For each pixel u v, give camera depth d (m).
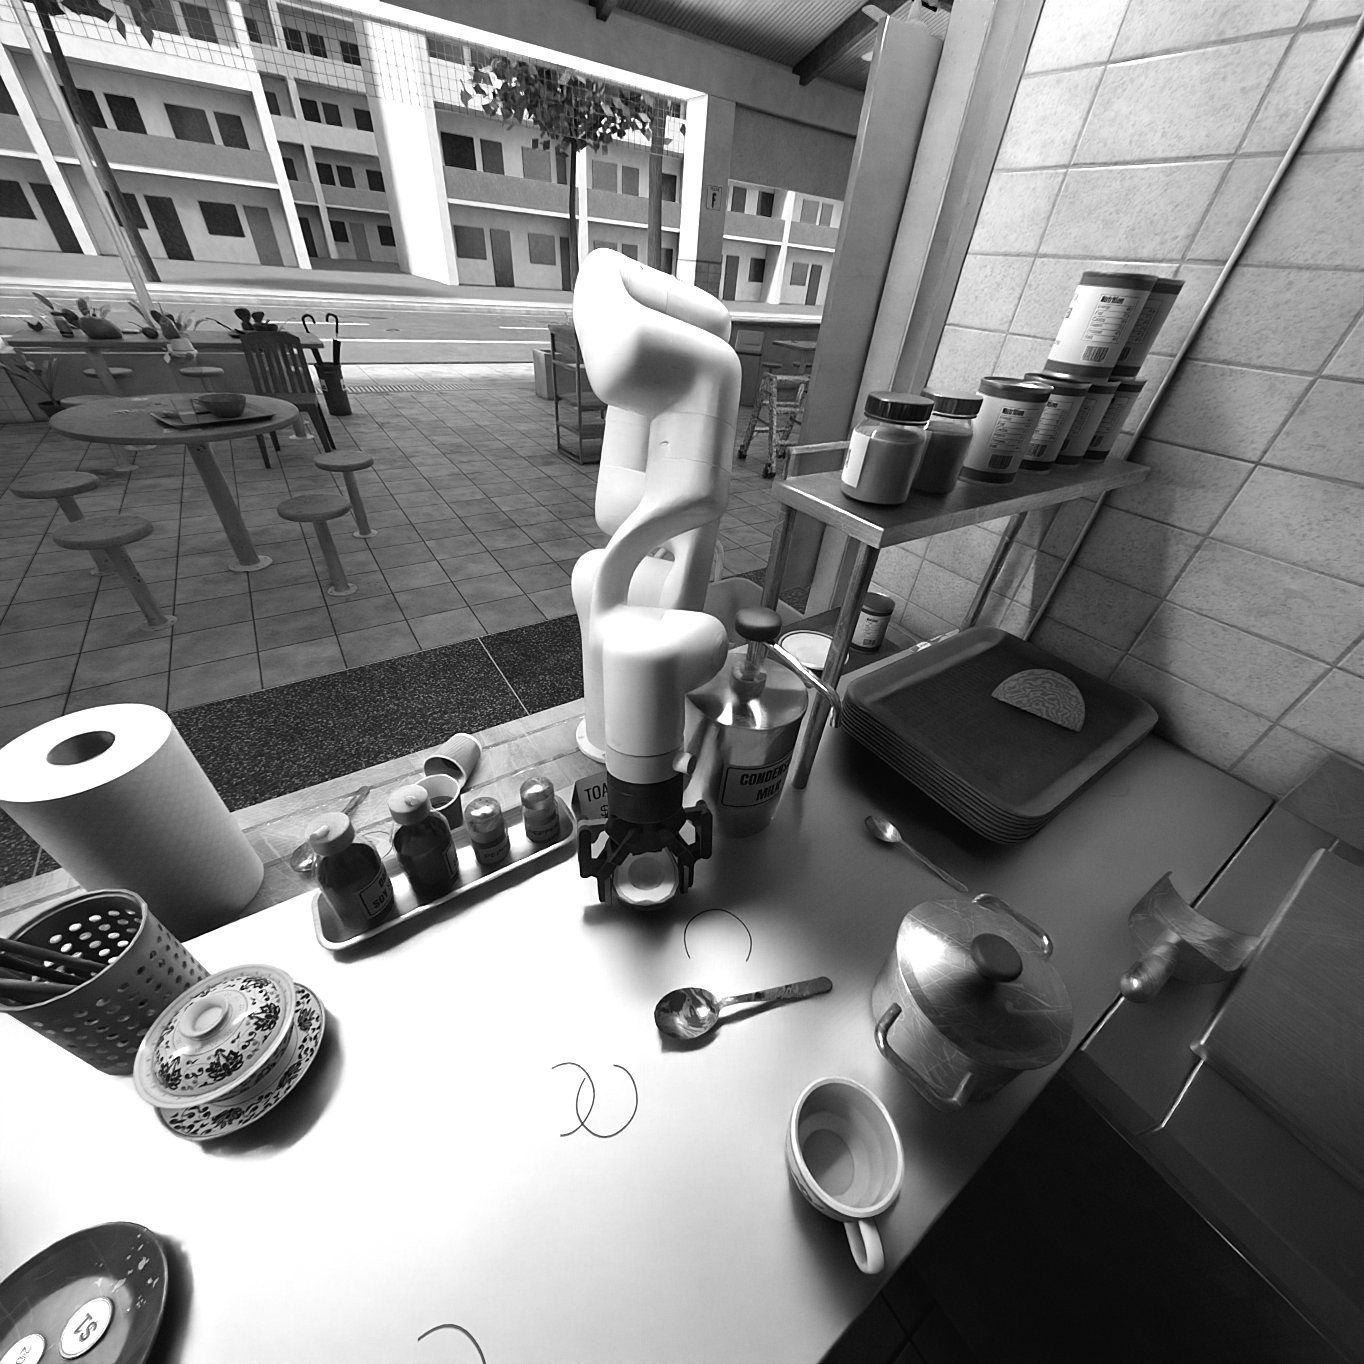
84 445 4.266
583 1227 0.392
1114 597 0.891
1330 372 0.646
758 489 4.644
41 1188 0.388
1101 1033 0.523
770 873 0.636
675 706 0.484
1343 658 0.704
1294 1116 0.464
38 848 1.565
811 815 0.709
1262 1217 0.425
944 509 0.566
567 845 0.645
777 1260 0.387
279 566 2.972
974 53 0.835
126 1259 0.358
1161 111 0.696
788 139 6.804
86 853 0.482
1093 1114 0.541
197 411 2.463
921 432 0.571
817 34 5.973
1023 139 0.817
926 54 0.863
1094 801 0.766
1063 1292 0.645
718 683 0.602
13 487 2.441
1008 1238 0.697
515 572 3.121
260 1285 0.360
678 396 0.498
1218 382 0.724
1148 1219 0.525
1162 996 0.556
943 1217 0.800
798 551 1.348
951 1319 0.862
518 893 0.593
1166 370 0.762
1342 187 0.603
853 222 0.950
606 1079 0.464
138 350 4.949
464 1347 0.346
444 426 5.495
